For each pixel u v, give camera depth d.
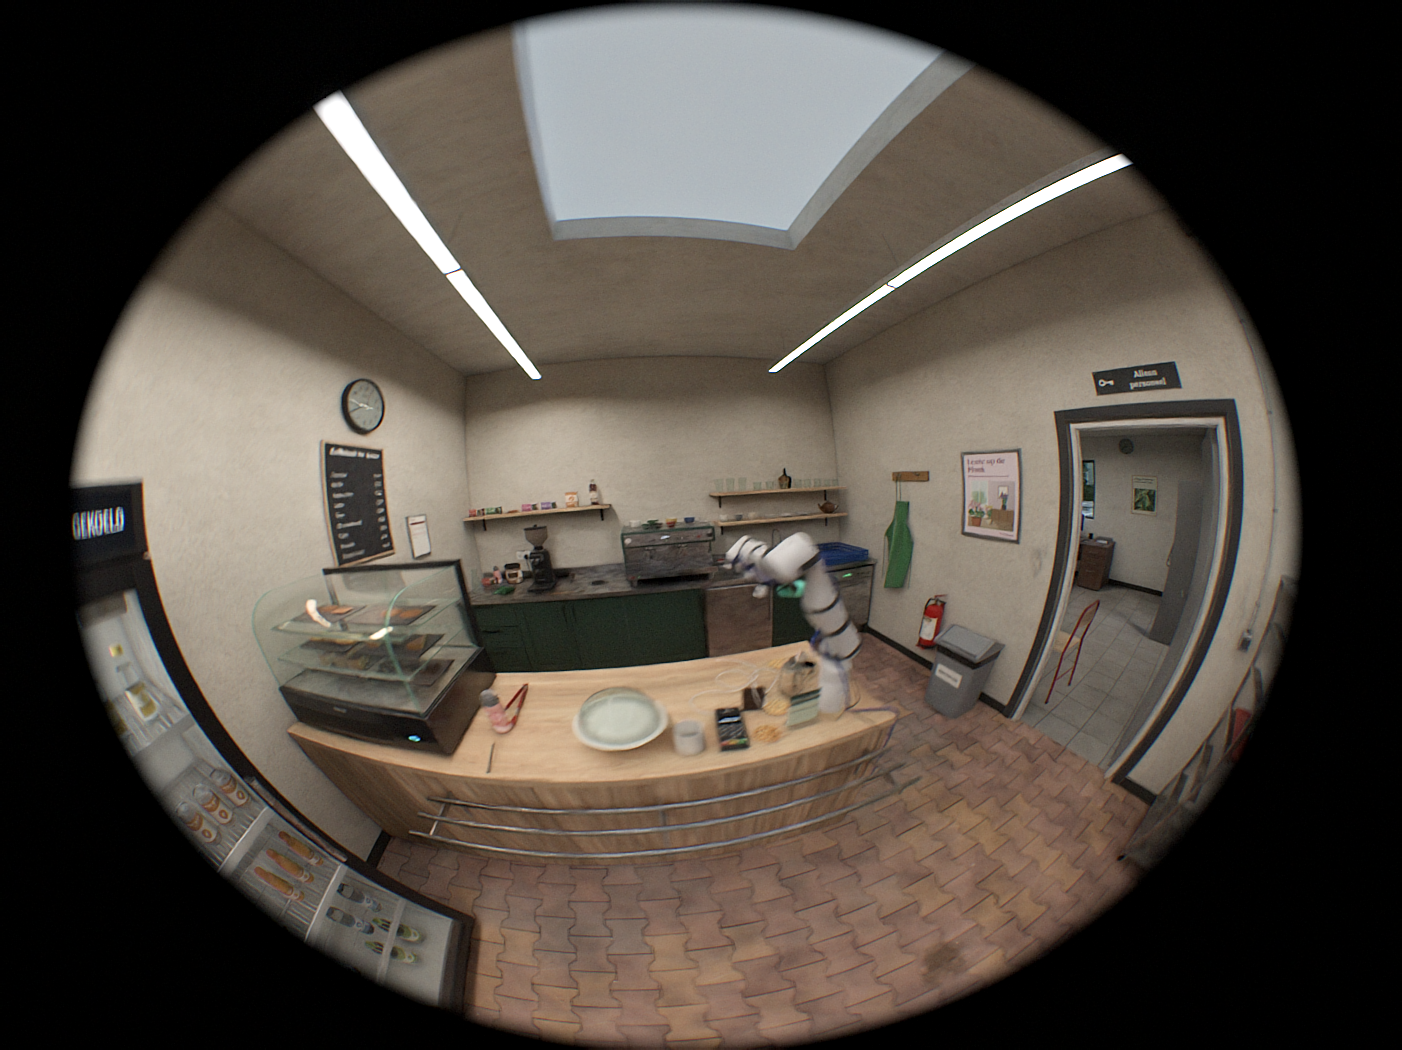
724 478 3.102
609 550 3.032
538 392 2.712
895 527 2.375
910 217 0.733
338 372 0.987
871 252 1.105
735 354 2.867
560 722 0.925
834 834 0.864
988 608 1.587
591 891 0.610
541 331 2.012
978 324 1.253
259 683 0.451
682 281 1.560
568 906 0.503
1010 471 1.374
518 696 1.066
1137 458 1.741
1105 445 2.253
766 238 1.167
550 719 0.938
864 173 0.527
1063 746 0.763
